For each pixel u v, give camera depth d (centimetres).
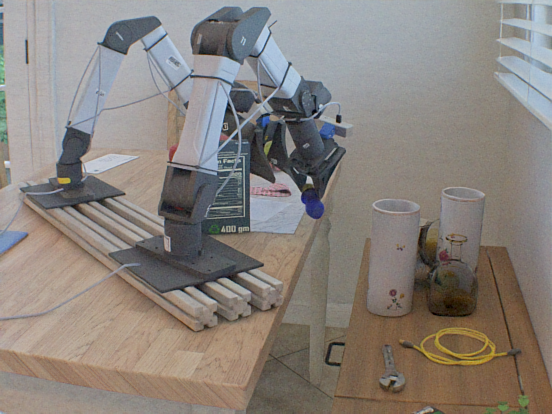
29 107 268.1
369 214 256.9
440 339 164.7
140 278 111.6
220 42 113.7
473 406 135.9
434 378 147.2
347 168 253.3
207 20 118.6
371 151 249.9
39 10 252.9
